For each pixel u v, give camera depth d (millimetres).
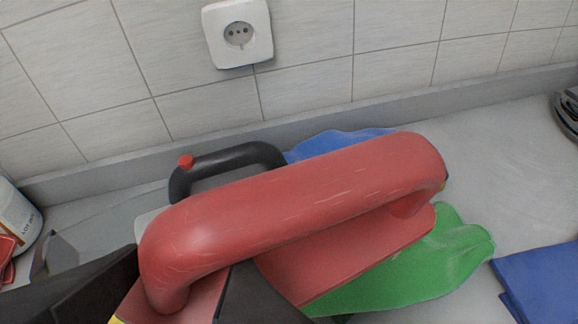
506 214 389
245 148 316
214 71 424
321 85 477
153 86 418
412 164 112
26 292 69
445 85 511
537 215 380
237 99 463
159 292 97
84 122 429
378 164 110
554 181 414
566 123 478
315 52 436
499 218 387
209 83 435
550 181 415
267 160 324
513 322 293
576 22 482
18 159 441
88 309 80
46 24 325
